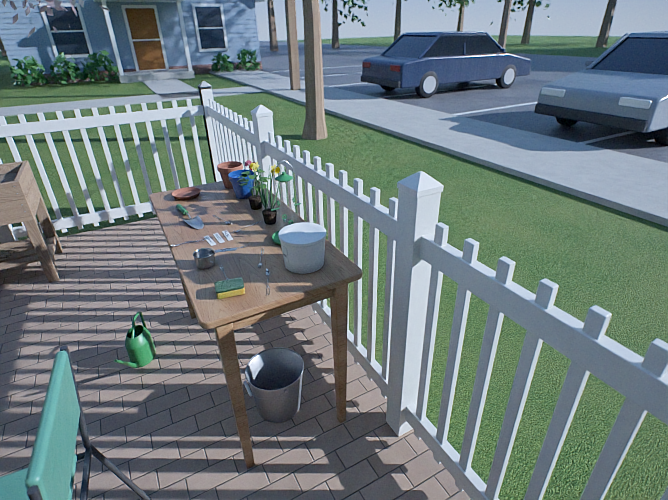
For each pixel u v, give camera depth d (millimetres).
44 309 2725
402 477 1668
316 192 2052
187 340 2426
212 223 1892
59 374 1072
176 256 1624
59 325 2574
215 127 3746
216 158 3975
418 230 1344
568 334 953
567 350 966
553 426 1072
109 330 2521
